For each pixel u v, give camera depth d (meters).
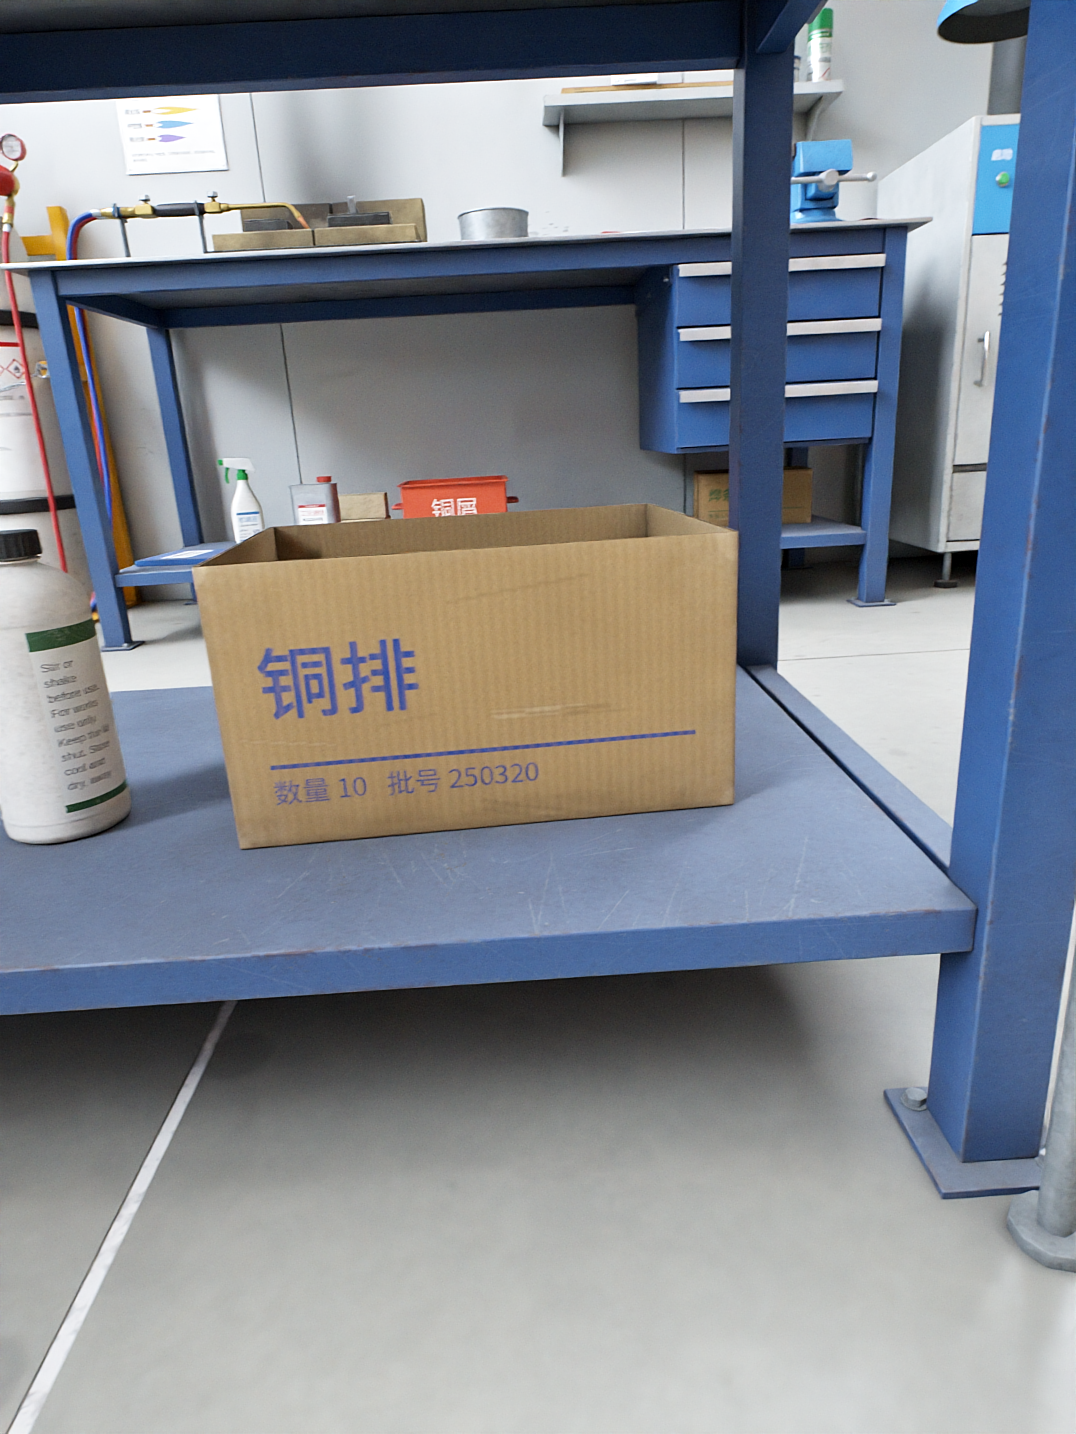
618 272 2.374
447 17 0.870
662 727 0.643
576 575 0.603
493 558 0.594
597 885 0.562
